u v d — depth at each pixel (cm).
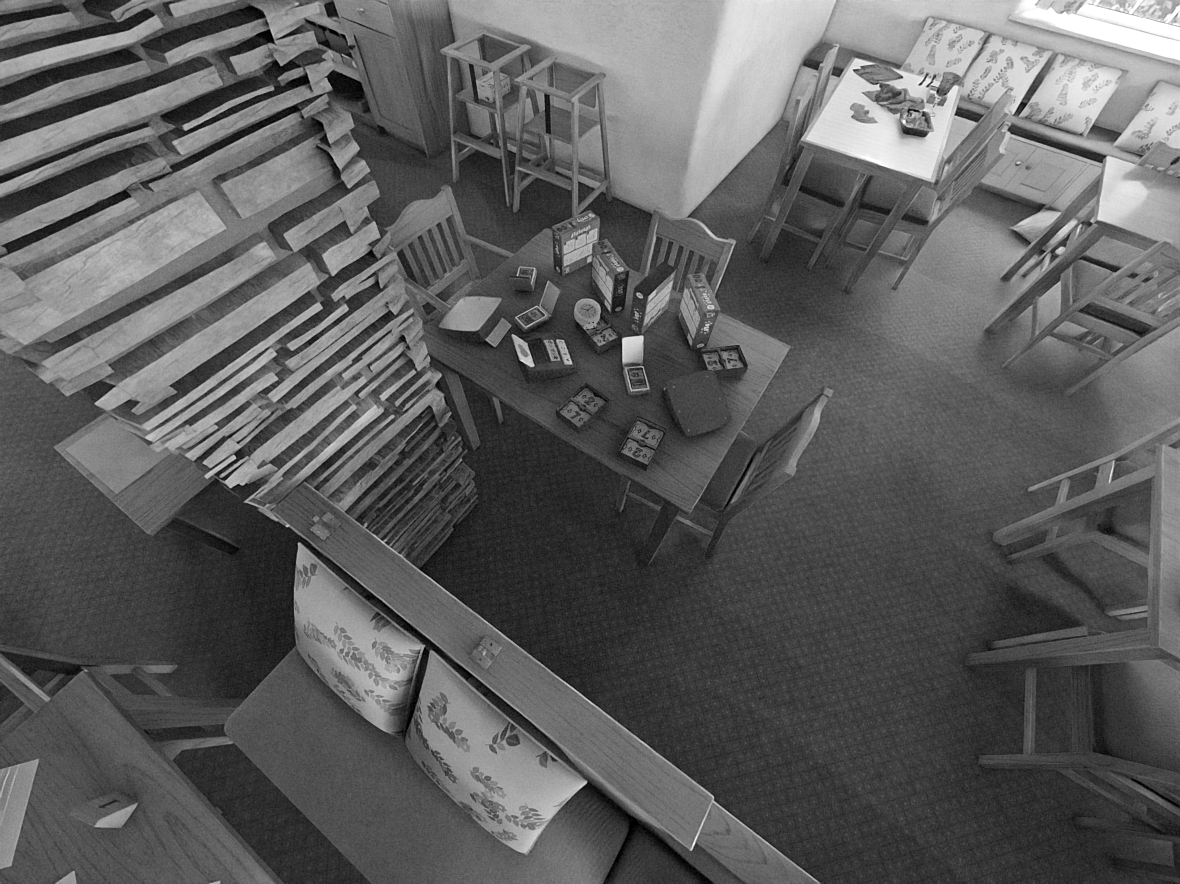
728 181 345.4
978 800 161.7
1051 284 259.9
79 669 131.4
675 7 227.9
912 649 185.7
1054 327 239.3
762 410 241.1
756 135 362.2
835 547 205.5
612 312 167.1
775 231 282.4
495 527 201.9
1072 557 209.2
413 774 120.7
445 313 163.6
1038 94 318.1
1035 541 212.2
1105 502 168.0
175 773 95.5
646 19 238.4
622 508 207.5
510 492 210.5
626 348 150.9
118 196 59.9
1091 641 140.1
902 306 286.8
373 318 105.9
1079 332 283.6
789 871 100.4
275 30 63.2
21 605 176.4
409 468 151.9
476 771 99.7
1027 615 195.0
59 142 53.5
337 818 116.3
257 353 85.3
